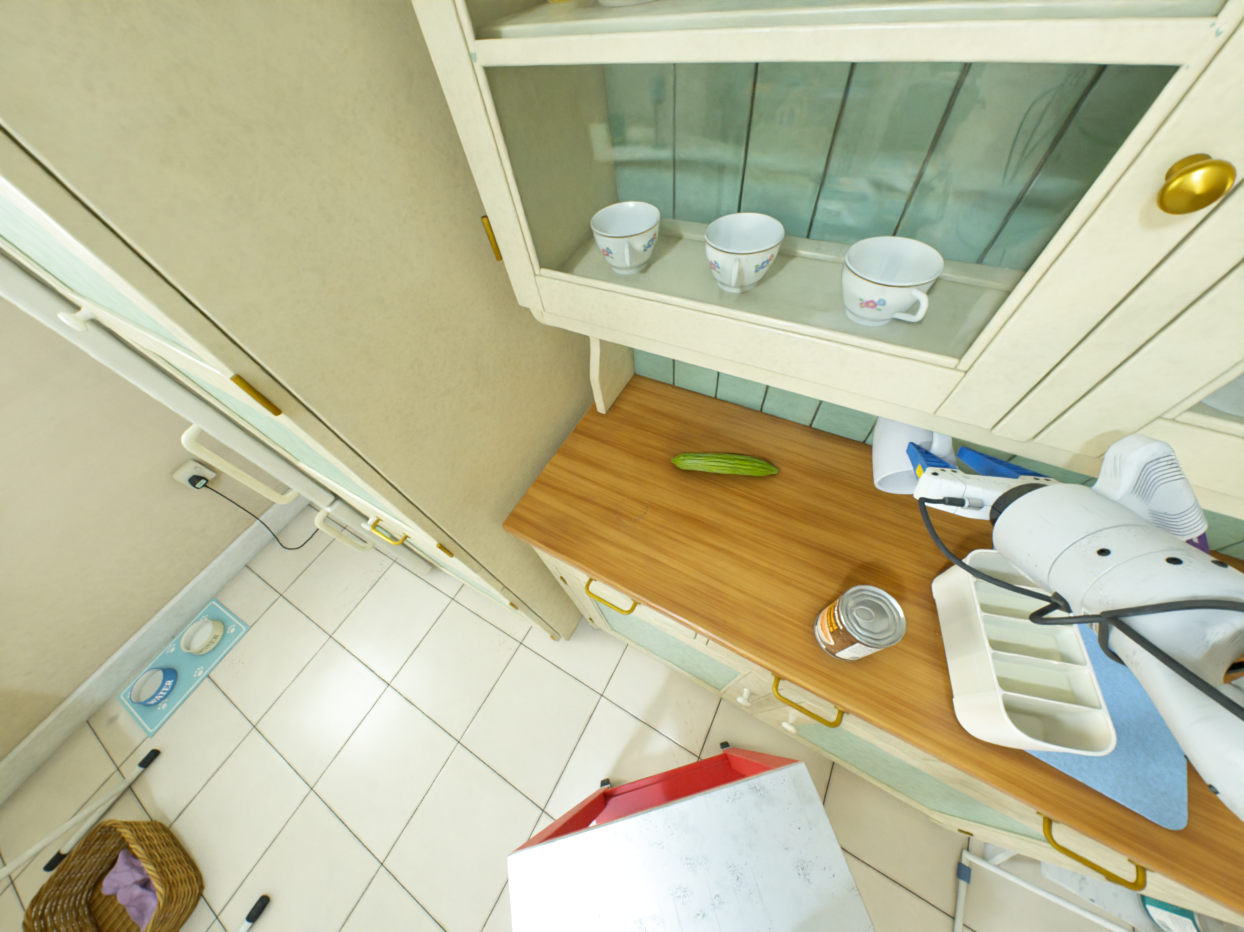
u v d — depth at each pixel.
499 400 0.673
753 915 0.460
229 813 1.282
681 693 1.330
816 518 0.682
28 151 0.233
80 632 1.409
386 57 0.366
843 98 0.417
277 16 0.297
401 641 1.532
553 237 0.534
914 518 0.662
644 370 0.903
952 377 0.337
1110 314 0.257
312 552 1.800
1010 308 0.282
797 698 0.729
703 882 0.480
